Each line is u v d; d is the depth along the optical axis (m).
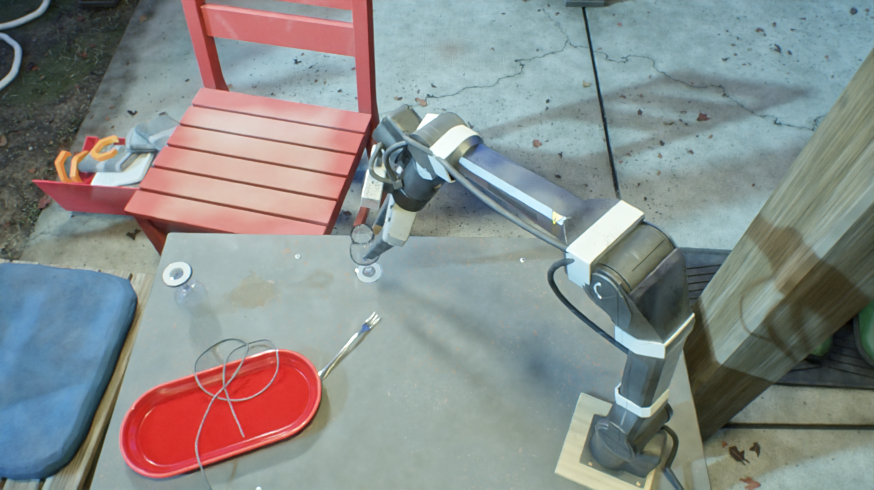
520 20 2.388
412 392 0.971
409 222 0.866
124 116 2.138
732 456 1.472
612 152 2.012
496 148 2.025
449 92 2.174
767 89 2.159
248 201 1.363
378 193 0.828
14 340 1.130
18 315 1.158
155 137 1.787
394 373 0.989
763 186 1.921
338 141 1.457
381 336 1.025
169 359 1.008
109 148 1.871
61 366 1.100
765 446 1.483
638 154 2.001
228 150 1.448
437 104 2.142
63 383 1.084
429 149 0.711
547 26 2.365
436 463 0.911
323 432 0.939
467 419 0.946
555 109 2.119
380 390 0.974
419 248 1.120
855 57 2.245
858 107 0.683
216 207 1.356
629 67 2.231
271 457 0.919
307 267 1.101
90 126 2.115
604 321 1.033
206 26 1.460
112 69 2.275
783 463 1.460
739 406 1.203
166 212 1.350
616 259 0.591
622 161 1.982
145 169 1.809
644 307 0.584
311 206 1.353
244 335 1.030
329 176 1.398
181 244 1.133
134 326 1.199
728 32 2.332
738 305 0.965
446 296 1.064
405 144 0.774
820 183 0.754
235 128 1.486
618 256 0.593
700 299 1.111
